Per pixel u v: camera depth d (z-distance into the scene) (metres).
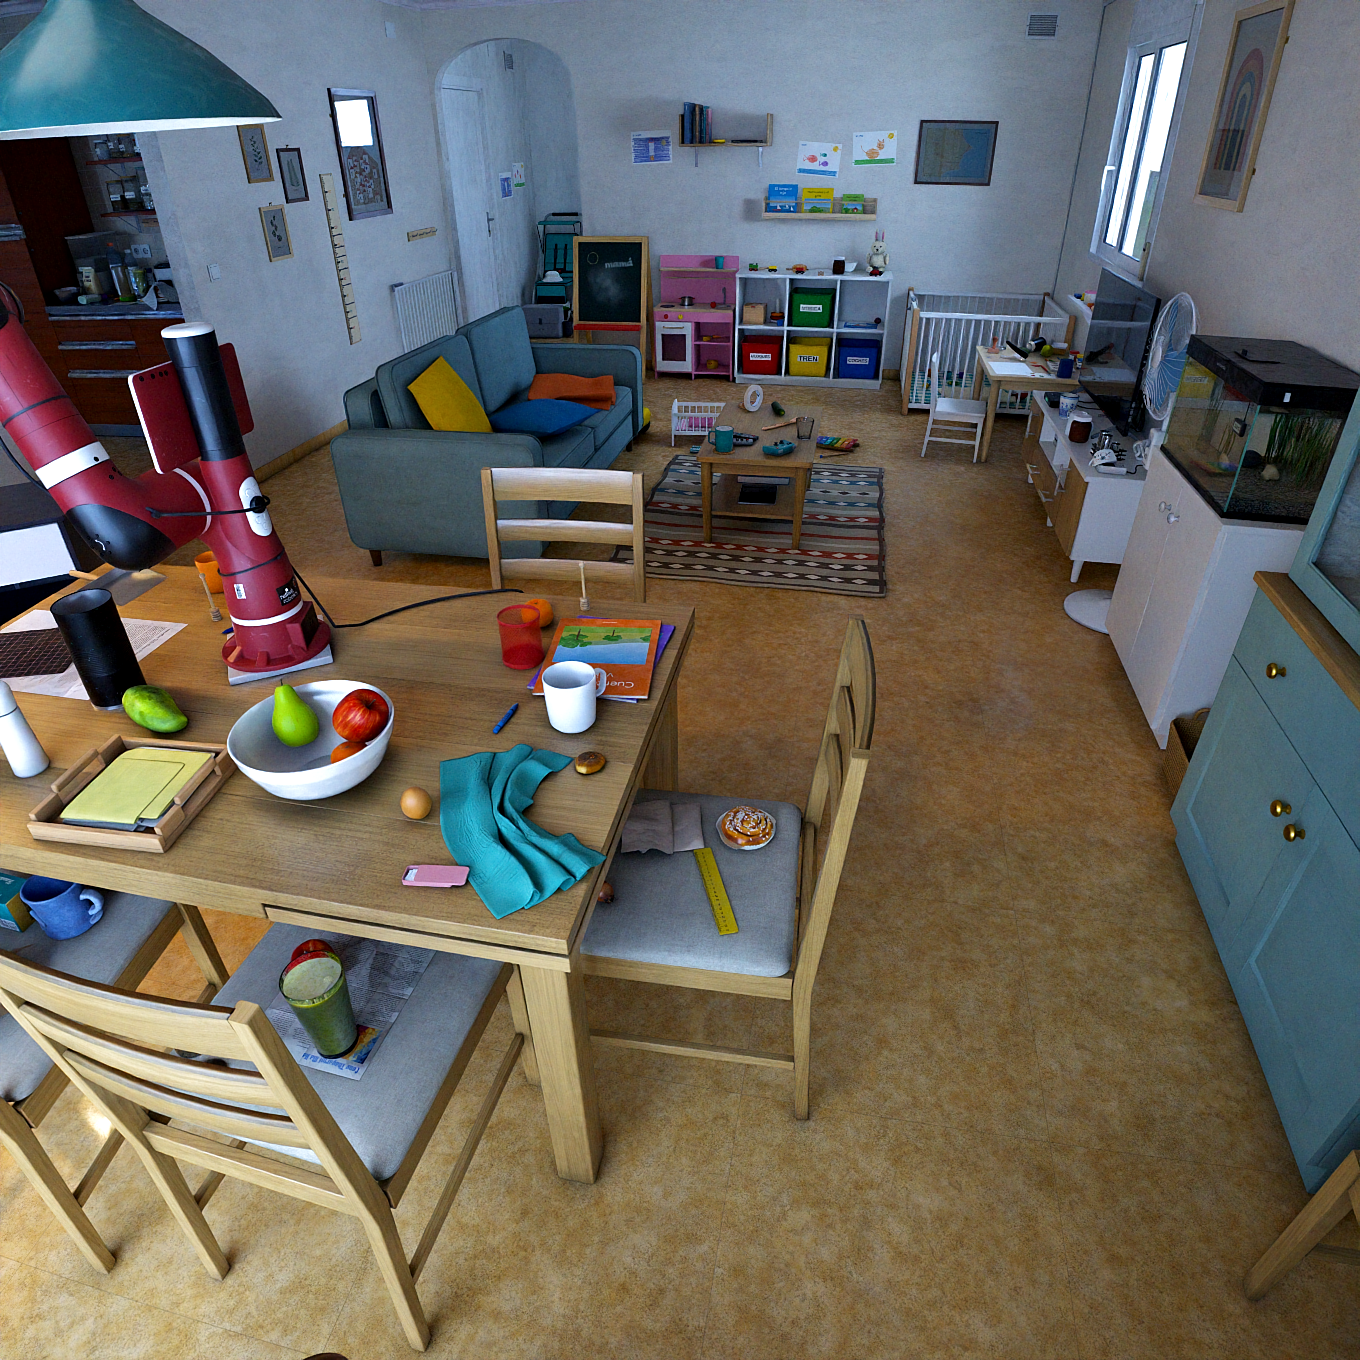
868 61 5.469
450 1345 1.322
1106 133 4.823
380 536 3.631
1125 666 2.870
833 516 4.194
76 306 5.067
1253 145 2.847
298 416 5.043
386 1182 1.134
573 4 5.601
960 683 2.945
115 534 1.331
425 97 6.016
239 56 4.167
